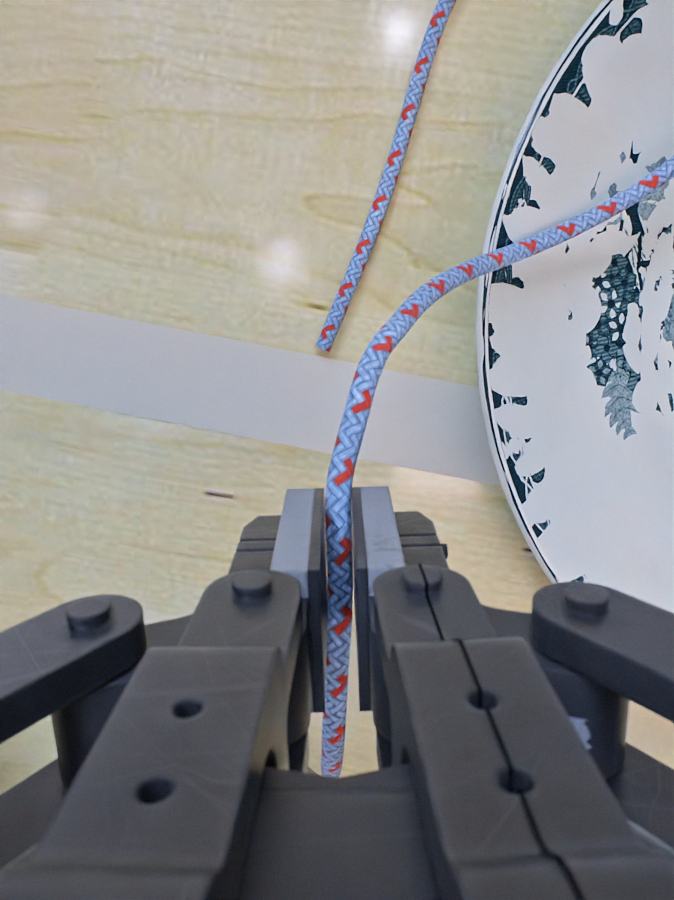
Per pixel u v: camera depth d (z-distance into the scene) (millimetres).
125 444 218
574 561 194
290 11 202
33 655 74
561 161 184
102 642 77
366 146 207
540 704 56
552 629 78
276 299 212
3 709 67
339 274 211
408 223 210
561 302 195
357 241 210
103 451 218
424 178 208
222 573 223
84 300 212
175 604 224
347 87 205
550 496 194
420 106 206
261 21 203
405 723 60
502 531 221
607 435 203
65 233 210
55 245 210
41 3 202
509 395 188
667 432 210
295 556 99
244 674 61
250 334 214
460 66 204
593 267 197
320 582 98
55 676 72
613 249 198
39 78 205
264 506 220
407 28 203
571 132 183
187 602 224
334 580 125
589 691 77
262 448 218
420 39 203
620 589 198
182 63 204
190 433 217
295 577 95
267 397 216
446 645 65
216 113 206
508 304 186
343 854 50
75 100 205
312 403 216
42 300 212
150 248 210
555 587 86
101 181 208
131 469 219
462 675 60
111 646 77
